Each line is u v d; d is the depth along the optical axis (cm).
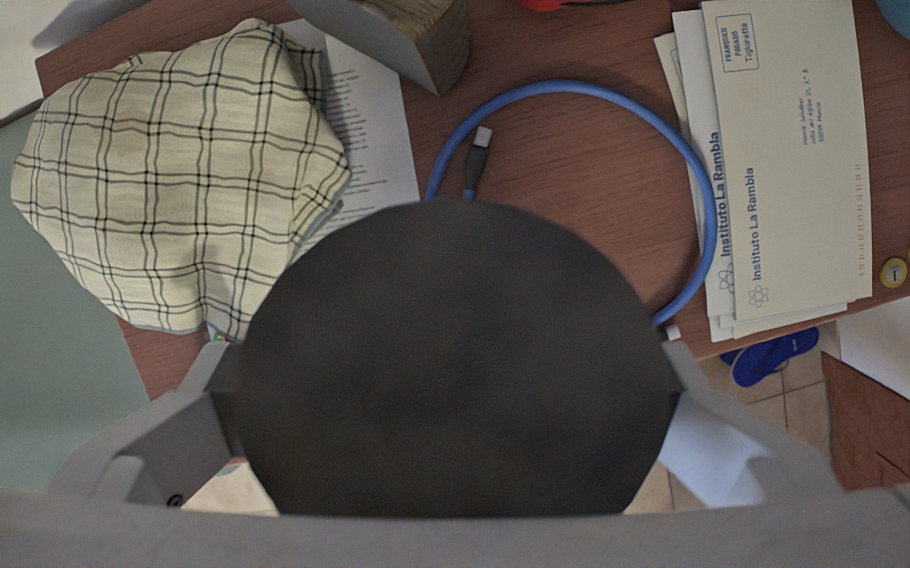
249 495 139.4
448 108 34.7
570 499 8.3
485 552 5.5
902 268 34.2
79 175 30.8
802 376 121.8
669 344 10.2
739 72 31.8
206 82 30.0
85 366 52.4
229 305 36.6
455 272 7.5
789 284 34.4
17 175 32.5
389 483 8.2
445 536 5.7
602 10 32.6
